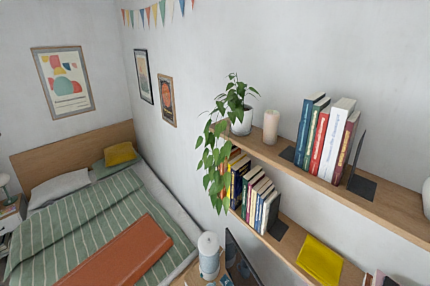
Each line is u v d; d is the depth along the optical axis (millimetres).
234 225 1381
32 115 2070
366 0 548
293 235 873
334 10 615
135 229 1674
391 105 559
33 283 1315
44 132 2182
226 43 1028
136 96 2524
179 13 1307
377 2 531
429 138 512
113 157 2422
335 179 578
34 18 1903
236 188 960
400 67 525
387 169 602
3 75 1841
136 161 2650
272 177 992
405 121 543
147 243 1558
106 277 1335
